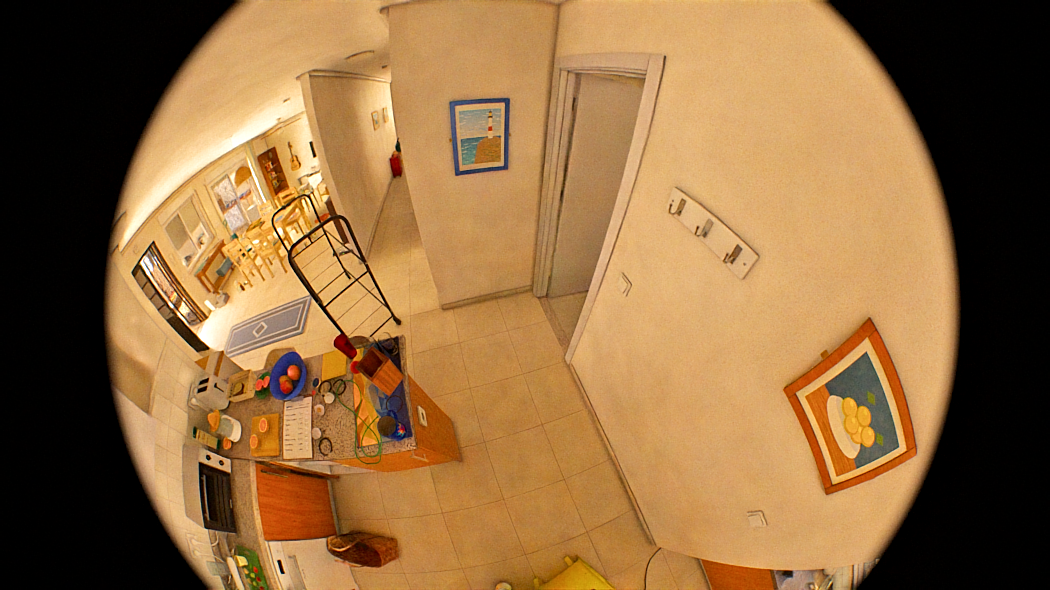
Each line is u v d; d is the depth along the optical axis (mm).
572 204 1713
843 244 209
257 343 1773
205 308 1721
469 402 1783
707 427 711
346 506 1085
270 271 2431
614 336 1277
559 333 2246
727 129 399
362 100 2350
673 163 630
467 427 1656
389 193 4103
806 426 312
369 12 387
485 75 956
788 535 240
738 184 445
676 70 428
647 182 774
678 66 413
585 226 1916
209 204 1561
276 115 1788
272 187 3641
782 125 246
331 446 687
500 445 1592
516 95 1109
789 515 277
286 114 2265
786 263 376
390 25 508
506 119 1206
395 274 2619
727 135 408
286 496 636
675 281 787
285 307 2166
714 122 424
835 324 258
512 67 954
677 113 522
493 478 1432
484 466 1482
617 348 1271
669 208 643
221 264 2155
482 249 1967
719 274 598
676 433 888
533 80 1052
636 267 982
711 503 648
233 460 436
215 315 1859
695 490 754
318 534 684
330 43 537
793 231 335
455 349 2070
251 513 315
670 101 520
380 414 822
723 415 636
